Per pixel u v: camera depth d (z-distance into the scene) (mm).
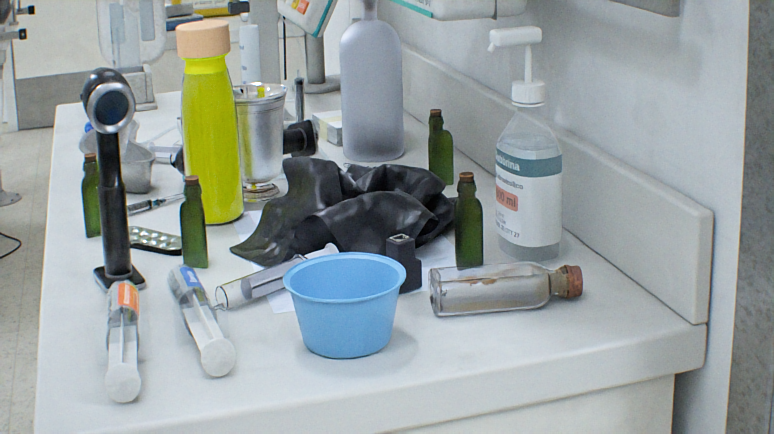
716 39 862
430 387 843
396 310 966
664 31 943
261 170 1263
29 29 5880
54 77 5982
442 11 1052
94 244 1160
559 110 1182
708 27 872
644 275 980
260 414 806
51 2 5882
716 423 915
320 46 1851
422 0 1081
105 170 1012
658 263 952
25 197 4754
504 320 936
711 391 920
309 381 842
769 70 783
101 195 1018
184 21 2468
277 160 1274
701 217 880
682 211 903
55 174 1433
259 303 992
